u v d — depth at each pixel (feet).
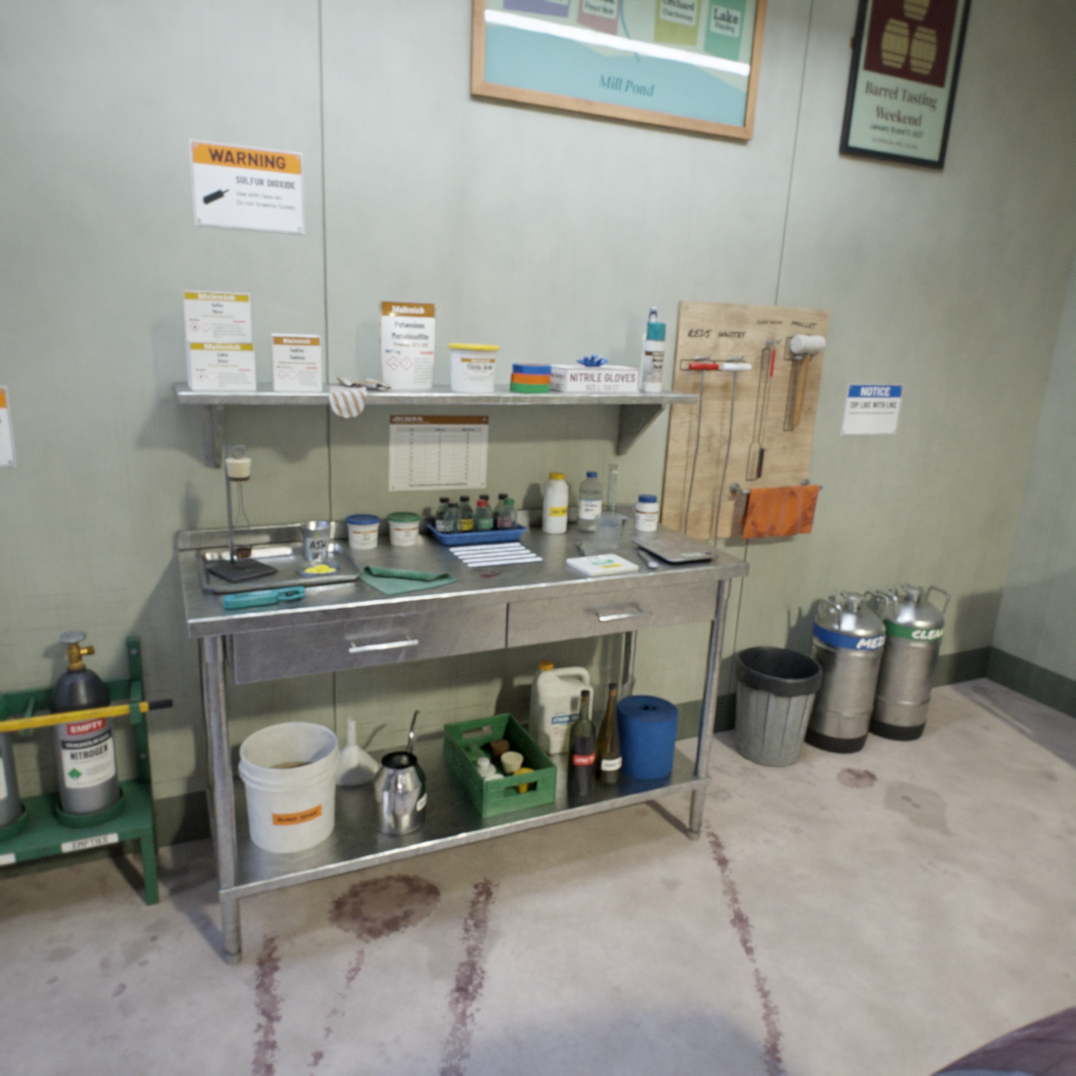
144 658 7.217
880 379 9.998
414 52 6.841
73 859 7.421
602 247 8.011
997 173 9.913
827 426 9.840
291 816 6.549
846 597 9.856
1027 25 9.505
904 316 9.892
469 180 7.306
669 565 7.228
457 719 8.741
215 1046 5.711
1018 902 7.568
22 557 6.609
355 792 7.511
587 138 7.659
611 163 7.822
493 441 8.068
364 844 6.793
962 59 9.242
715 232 8.495
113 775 6.851
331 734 6.980
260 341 6.931
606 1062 5.737
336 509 7.588
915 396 10.322
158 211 6.373
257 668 5.816
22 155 5.929
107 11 5.915
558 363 8.141
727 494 9.398
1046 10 9.565
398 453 7.689
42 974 6.240
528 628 6.682
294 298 6.954
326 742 7.062
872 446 10.238
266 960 6.477
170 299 6.567
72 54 5.896
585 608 6.867
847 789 9.286
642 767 7.913
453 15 6.892
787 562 10.152
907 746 10.315
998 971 6.734
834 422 9.870
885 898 7.534
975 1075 2.464
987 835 8.560
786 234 8.870
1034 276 10.652
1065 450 11.151
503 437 8.102
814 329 9.297
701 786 8.030
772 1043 5.954
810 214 8.932
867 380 9.914
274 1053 5.680
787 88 8.405
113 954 6.461
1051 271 10.761
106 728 6.705
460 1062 5.682
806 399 9.517
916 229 9.613
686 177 8.191
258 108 6.473
